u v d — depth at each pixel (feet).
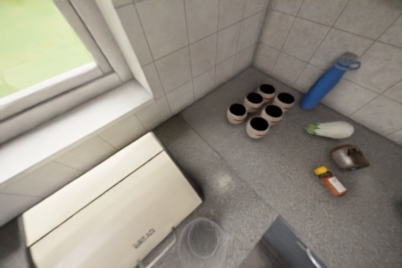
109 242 1.104
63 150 1.495
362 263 1.338
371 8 1.494
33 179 1.498
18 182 1.416
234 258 1.389
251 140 2.077
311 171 1.809
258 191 1.705
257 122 2.101
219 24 1.785
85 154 1.724
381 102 1.849
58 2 1.221
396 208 1.563
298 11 1.947
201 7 1.490
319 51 2.026
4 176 1.331
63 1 1.235
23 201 1.586
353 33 1.688
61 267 1.000
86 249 1.054
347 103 2.132
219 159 1.938
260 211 1.594
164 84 1.827
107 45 1.596
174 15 1.365
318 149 1.965
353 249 1.394
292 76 2.511
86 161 1.803
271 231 2.670
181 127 2.244
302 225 1.511
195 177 1.820
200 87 2.366
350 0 1.566
